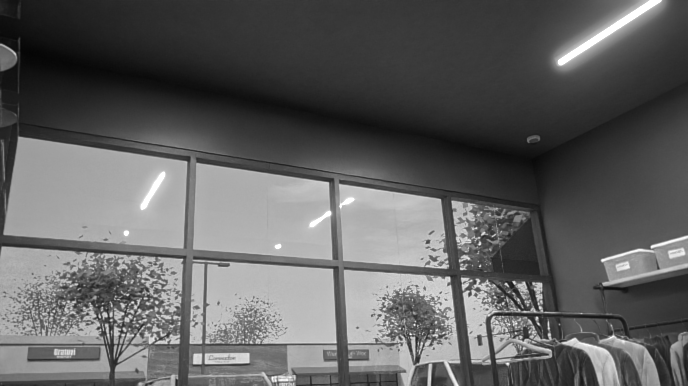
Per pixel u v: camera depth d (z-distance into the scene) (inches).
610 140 203.77
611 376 94.19
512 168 228.32
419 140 208.25
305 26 144.57
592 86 181.11
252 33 146.16
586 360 92.44
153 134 158.99
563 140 219.82
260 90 173.08
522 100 187.60
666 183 183.37
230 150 169.12
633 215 192.33
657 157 187.16
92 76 155.84
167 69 159.69
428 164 206.52
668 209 181.75
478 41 154.63
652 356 102.81
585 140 213.36
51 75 150.44
